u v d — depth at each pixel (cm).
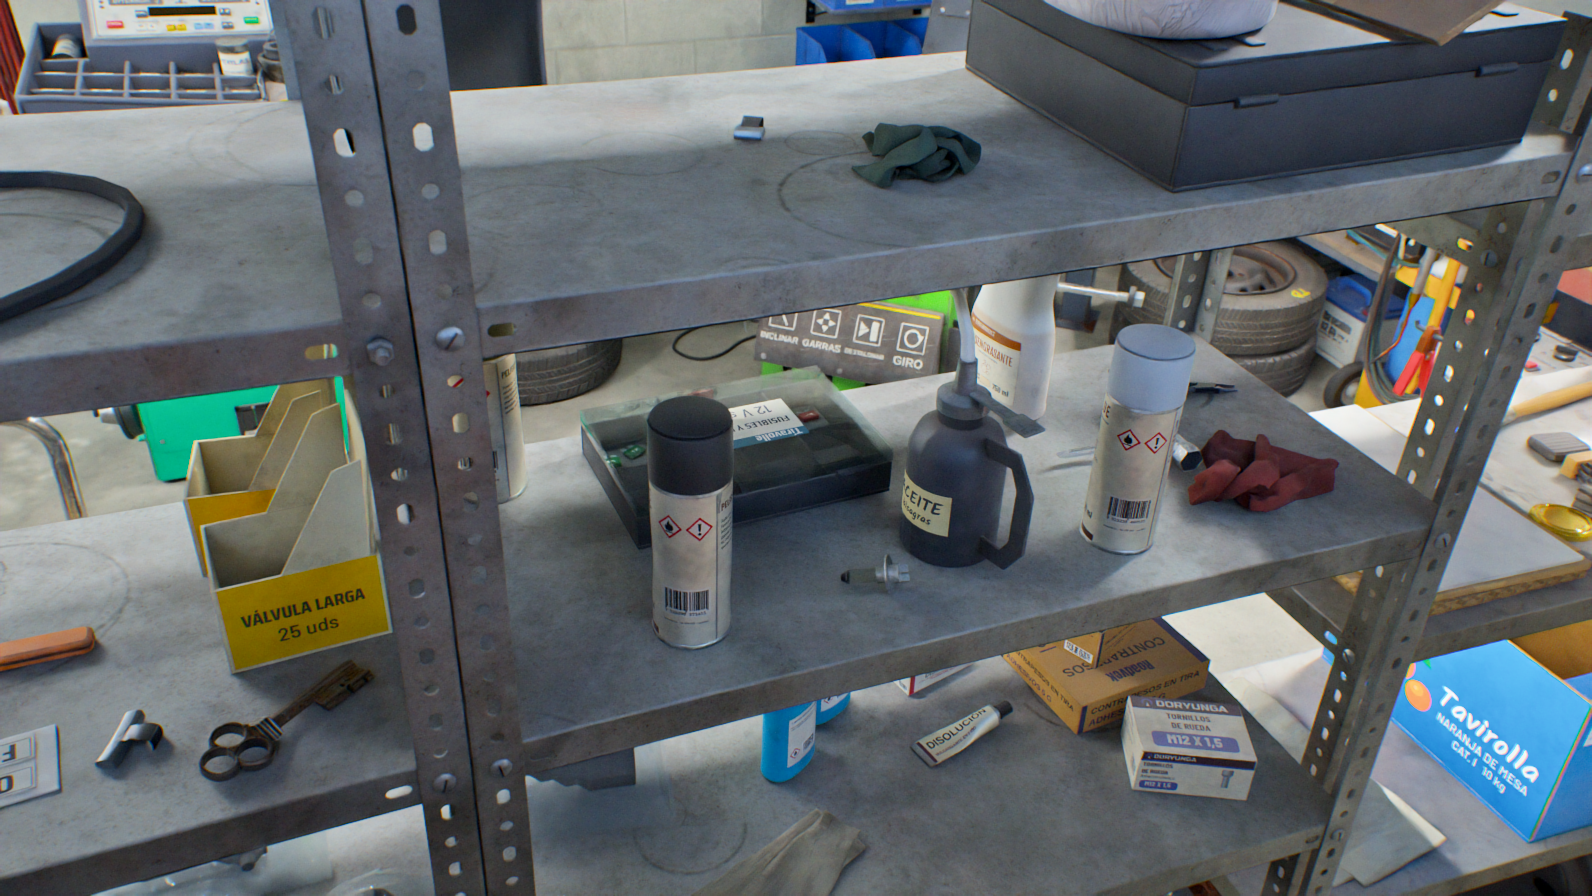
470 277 75.2
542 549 114.4
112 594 108.1
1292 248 398.8
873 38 413.1
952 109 109.9
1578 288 282.3
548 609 107.6
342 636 102.9
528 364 339.7
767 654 103.7
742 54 401.2
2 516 300.6
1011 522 108.4
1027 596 111.0
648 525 113.6
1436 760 194.2
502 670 90.9
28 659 100.9
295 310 74.9
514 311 77.5
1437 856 179.9
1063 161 100.1
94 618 105.7
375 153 69.8
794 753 142.6
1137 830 140.7
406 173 70.9
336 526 97.9
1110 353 148.5
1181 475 127.7
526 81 369.3
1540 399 186.8
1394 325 372.8
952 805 142.5
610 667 101.9
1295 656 212.2
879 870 135.0
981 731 150.0
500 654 90.1
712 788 143.4
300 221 85.4
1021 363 131.0
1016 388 132.7
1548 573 152.8
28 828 88.3
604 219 87.9
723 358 373.4
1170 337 108.8
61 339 71.1
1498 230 119.2
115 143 95.4
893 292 86.7
